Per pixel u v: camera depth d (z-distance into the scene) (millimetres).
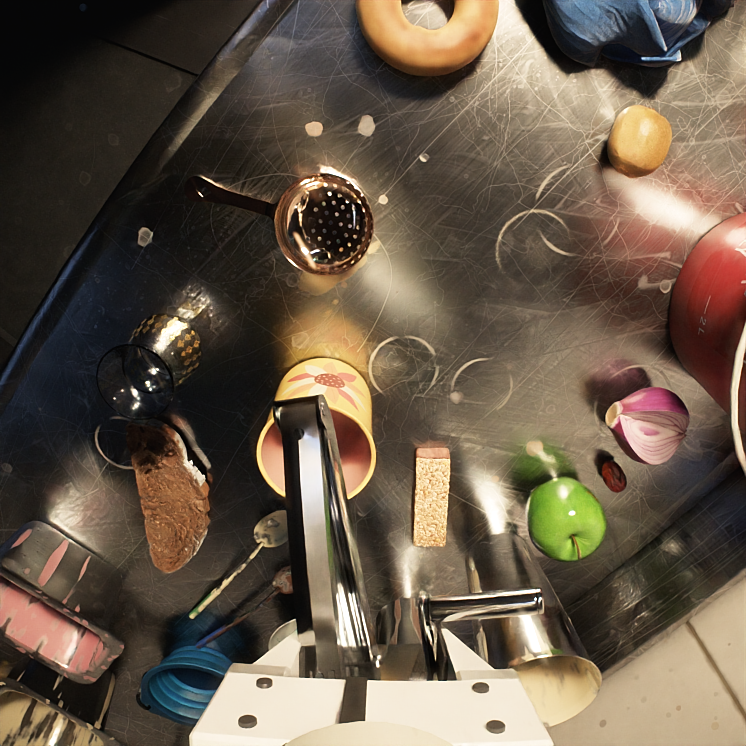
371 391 488
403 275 448
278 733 150
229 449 506
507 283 453
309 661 238
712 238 424
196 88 379
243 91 386
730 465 534
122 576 567
